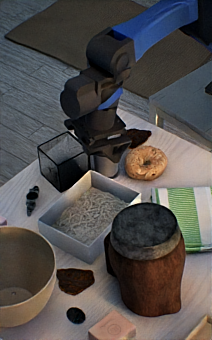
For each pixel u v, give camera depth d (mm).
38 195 1513
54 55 3358
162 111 1829
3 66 3336
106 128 1449
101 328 1251
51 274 1293
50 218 1454
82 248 1373
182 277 1358
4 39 3503
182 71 3214
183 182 1541
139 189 1533
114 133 1458
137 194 1461
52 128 2991
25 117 3053
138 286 1228
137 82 3173
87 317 1304
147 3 3678
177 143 1632
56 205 1454
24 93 3175
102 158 1521
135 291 1246
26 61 3354
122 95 3126
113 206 1476
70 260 1403
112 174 1556
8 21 3624
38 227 1429
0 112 3088
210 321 1266
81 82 1345
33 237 1308
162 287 1232
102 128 1445
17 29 3543
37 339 1274
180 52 3330
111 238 1227
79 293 1344
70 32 3503
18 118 3051
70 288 1346
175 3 1416
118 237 1205
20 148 2912
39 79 3245
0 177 2796
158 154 1564
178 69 3227
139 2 3689
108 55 1335
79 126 1456
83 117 1470
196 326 1249
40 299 1211
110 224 1397
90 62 1399
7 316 1201
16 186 1560
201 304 1310
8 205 1520
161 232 1202
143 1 3694
